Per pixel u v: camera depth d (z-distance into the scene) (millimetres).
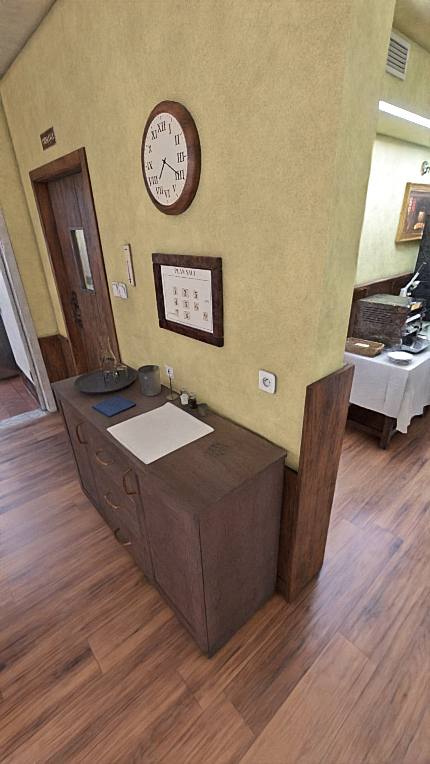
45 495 2442
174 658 1496
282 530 1566
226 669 1453
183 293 1569
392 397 2542
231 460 1304
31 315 3130
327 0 797
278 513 1478
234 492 1175
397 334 2637
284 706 1336
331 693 1368
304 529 1519
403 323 2578
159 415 1623
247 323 1335
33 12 1690
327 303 1093
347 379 1320
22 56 2056
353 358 2689
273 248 1131
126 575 1860
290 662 1469
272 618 1634
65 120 1909
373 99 921
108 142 1659
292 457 1385
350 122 889
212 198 1265
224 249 1301
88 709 1346
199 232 1376
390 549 1955
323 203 957
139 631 1600
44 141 2193
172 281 1604
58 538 2098
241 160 1116
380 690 1372
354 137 919
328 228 971
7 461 2817
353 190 992
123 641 1564
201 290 1464
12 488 2519
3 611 1705
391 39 1689
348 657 1479
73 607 1712
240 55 1003
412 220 3223
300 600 1708
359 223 1068
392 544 1985
